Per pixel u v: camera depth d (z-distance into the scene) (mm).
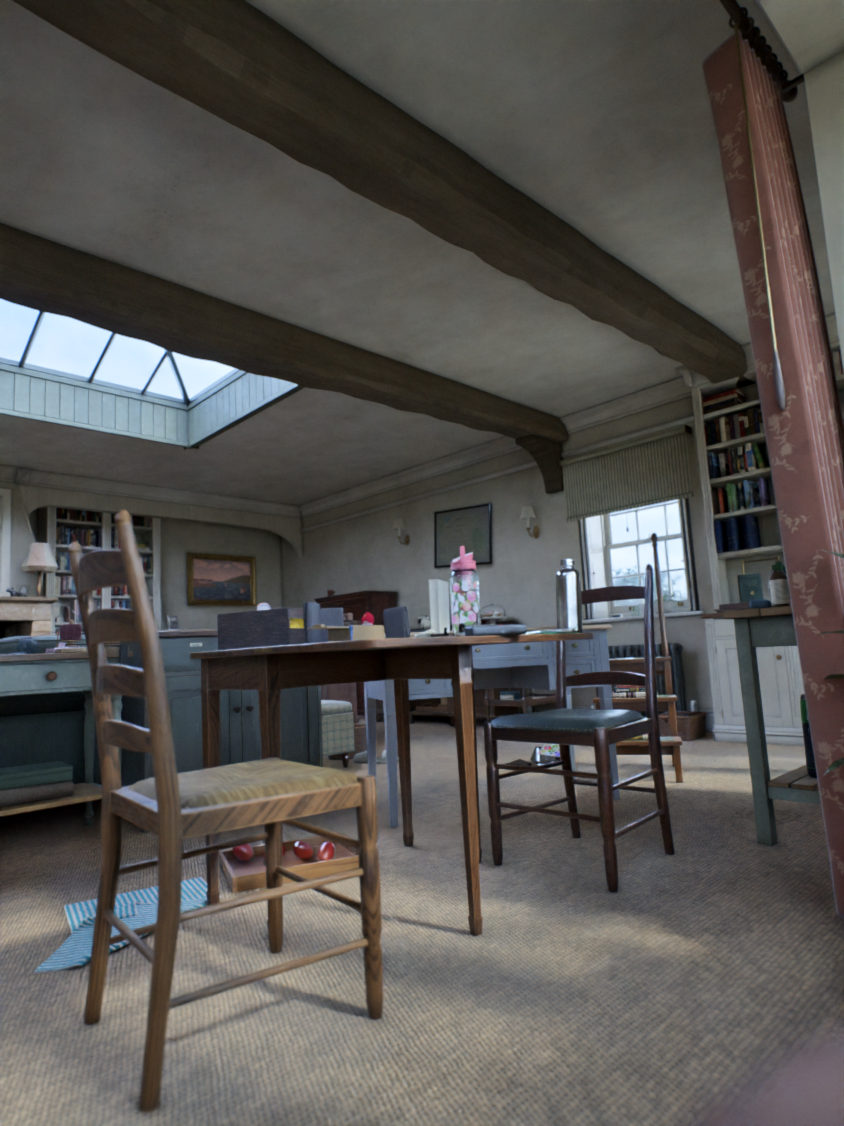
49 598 6384
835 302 1897
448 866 2203
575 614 1975
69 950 1676
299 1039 1243
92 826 3021
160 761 1137
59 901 2056
